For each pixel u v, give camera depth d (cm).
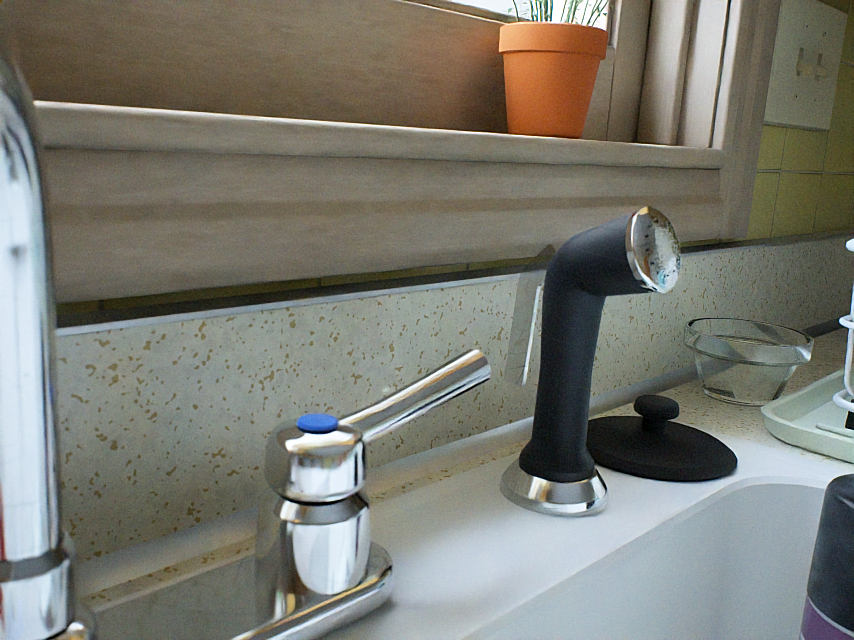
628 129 70.0
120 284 31.8
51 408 21.5
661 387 63.7
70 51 36.5
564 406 39.5
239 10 42.0
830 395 62.6
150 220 32.2
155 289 33.2
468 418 48.1
